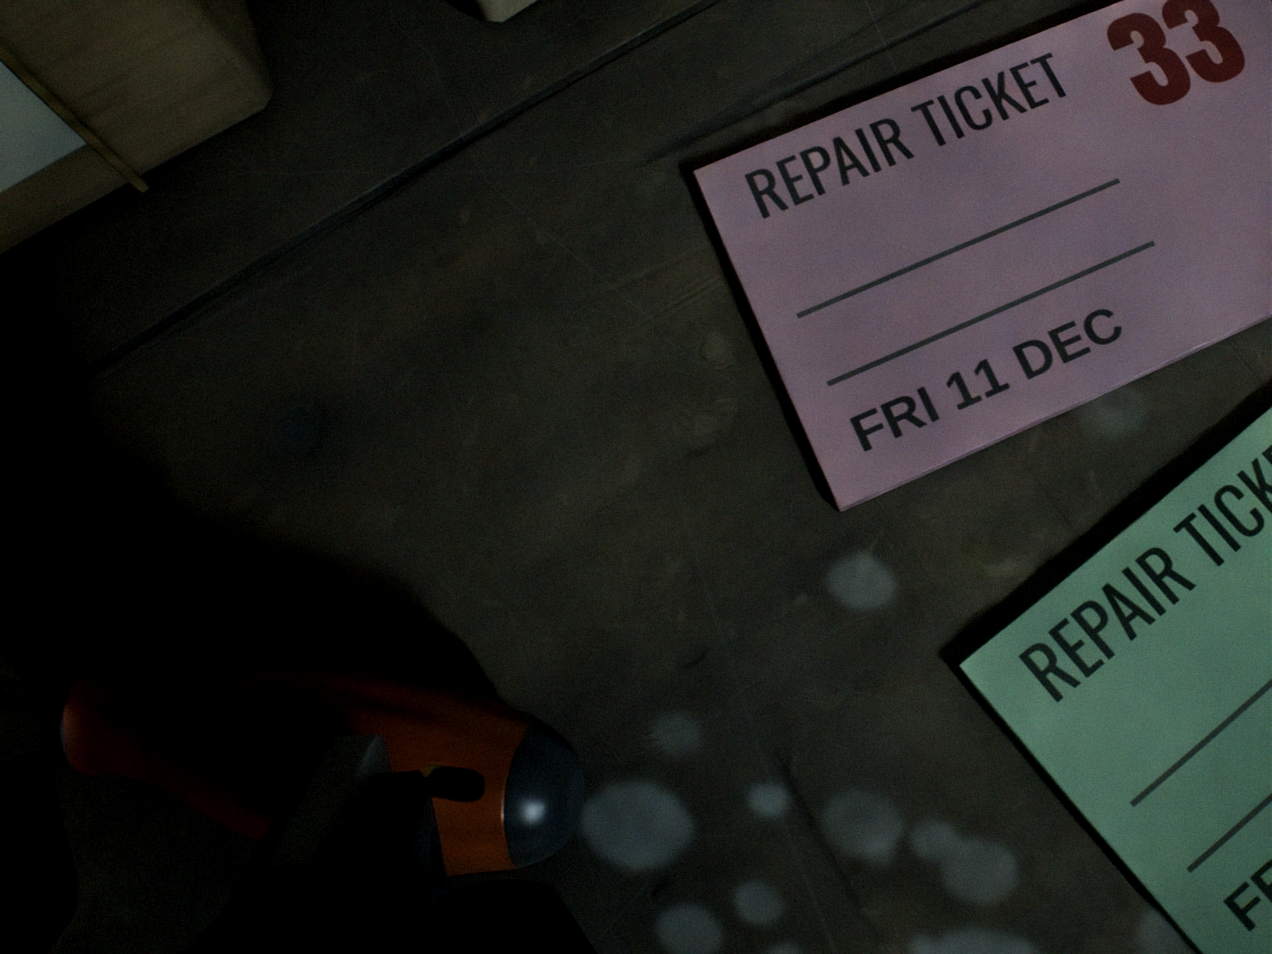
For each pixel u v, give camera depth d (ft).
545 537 0.652
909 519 0.661
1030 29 0.771
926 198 0.720
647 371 0.687
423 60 0.757
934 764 0.615
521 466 0.666
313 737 0.527
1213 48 0.760
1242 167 0.731
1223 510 0.658
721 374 0.687
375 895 0.394
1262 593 0.643
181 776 0.530
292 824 0.414
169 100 0.683
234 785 0.522
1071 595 0.641
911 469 0.663
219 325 0.690
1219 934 0.580
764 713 0.622
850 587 0.647
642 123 0.743
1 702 0.561
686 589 0.644
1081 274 0.705
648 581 0.645
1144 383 0.690
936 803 0.608
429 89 0.749
